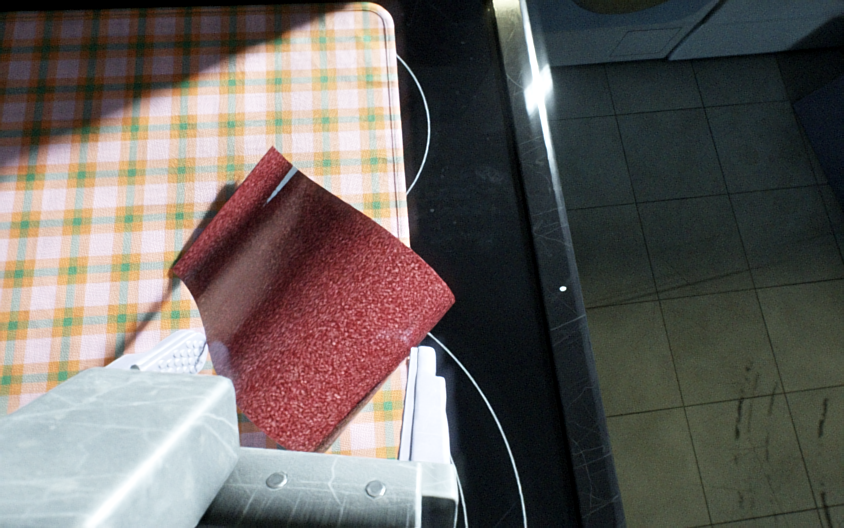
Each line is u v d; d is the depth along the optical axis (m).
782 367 1.142
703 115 1.292
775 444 1.099
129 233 0.219
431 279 0.162
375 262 0.159
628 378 1.118
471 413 0.211
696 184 1.243
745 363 1.140
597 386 0.216
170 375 0.073
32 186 0.222
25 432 0.056
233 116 0.236
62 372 0.204
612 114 1.279
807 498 1.075
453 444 0.208
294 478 0.076
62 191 0.223
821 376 1.141
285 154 0.232
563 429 0.212
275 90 0.240
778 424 1.110
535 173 0.238
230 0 0.254
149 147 0.230
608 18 1.091
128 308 0.212
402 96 0.246
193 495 0.062
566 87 1.292
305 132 0.235
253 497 0.072
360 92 0.242
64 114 0.232
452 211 0.233
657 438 1.090
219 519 0.067
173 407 0.063
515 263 0.228
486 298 0.224
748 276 1.191
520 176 0.239
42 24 0.242
